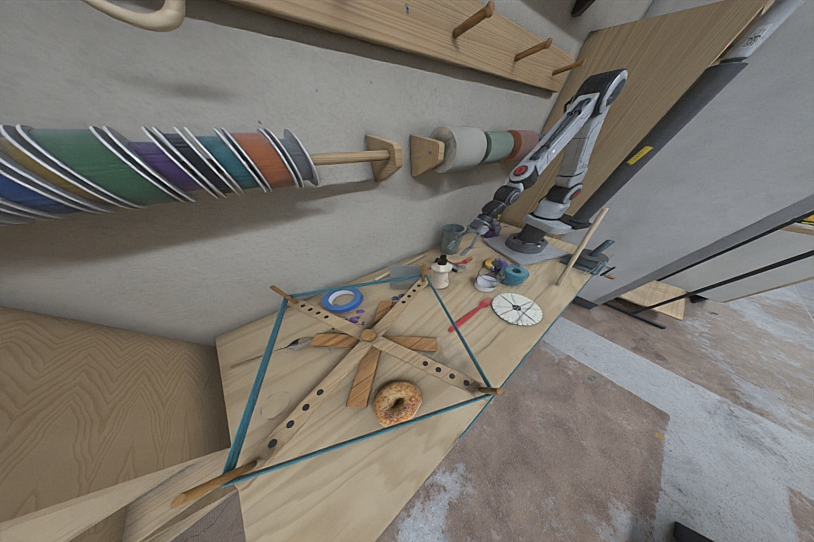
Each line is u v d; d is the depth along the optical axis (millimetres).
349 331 403
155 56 184
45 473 176
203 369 397
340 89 282
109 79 179
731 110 586
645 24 440
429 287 605
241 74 221
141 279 296
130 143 173
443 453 295
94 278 264
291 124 276
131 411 257
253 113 247
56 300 257
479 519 630
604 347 1142
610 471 723
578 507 653
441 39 301
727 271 1228
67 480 183
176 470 266
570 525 623
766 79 527
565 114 341
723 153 640
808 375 1024
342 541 231
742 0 363
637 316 1310
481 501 660
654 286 1414
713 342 1179
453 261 727
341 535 234
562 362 1064
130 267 279
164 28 158
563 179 514
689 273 1359
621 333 1223
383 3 238
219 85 217
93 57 168
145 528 394
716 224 744
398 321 496
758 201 652
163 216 263
